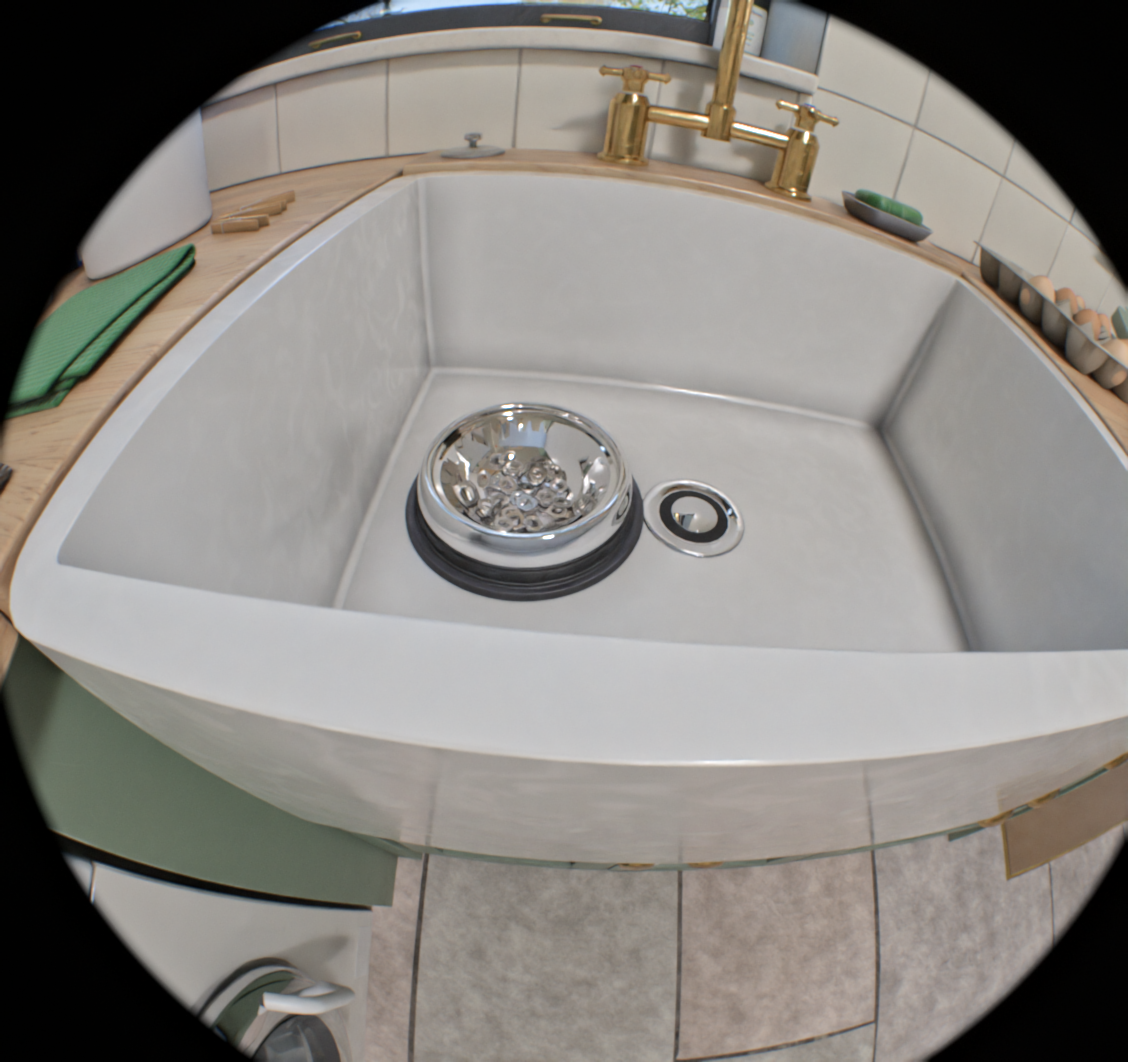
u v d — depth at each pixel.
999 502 0.380
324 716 0.094
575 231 0.432
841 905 0.812
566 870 0.845
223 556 0.218
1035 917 0.727
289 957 0.406
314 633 0.105
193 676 0.094
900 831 0.257
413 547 0.407
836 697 0.108
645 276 0.468
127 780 0.204
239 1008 0.245
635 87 0.355
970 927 0.746
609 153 0.416
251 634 0.102
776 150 0.441
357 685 0.099
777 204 0.414
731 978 0.723
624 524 0.418
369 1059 0.550
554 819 0.157
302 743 0.107
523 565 0.375
